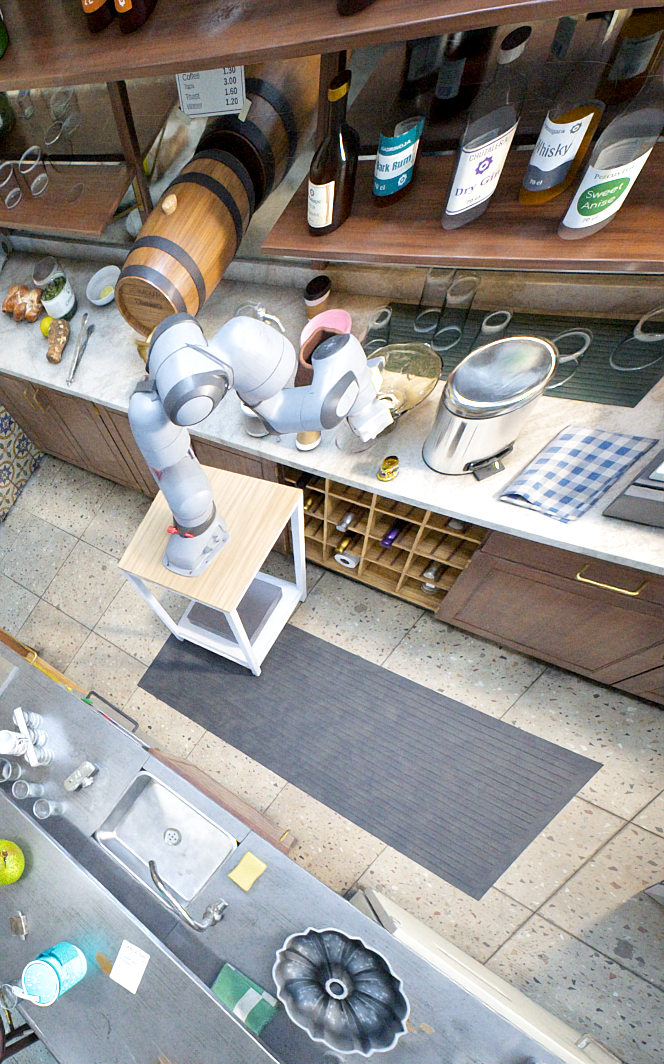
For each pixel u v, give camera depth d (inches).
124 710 103.23
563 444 49.05
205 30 42.93
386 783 79.64
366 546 72.92
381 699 81.75
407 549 67.20
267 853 55.41
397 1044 47.74
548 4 31.41
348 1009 49.59
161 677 100.49
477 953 71.75
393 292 58.51
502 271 51.77
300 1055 51.06
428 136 46.34
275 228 52.67
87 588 112.35
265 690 90.61
